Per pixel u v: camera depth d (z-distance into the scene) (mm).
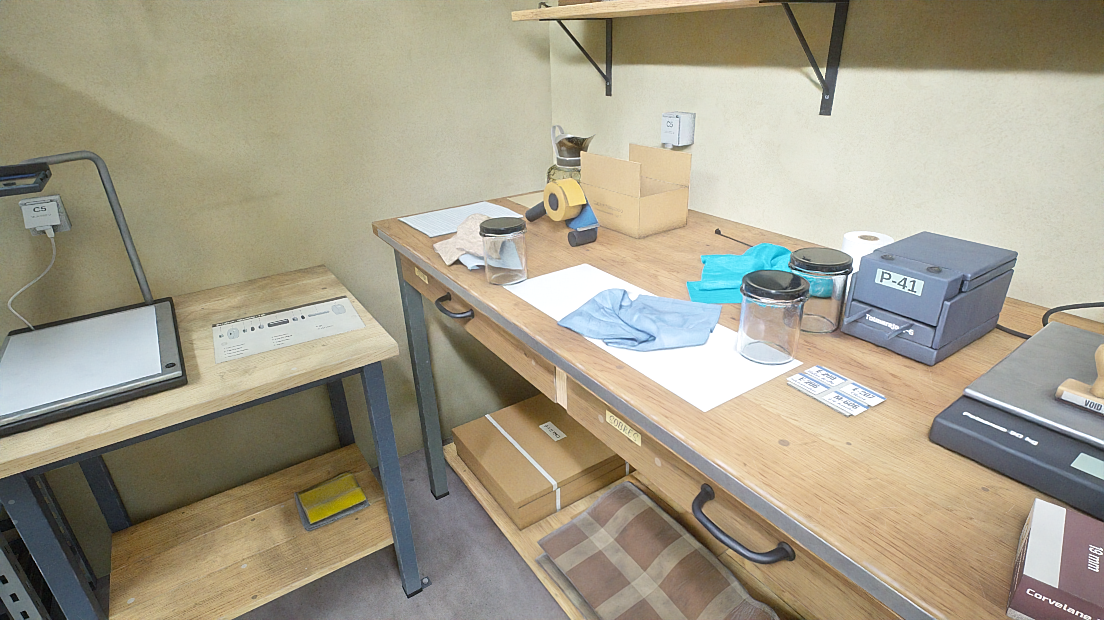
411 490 1883
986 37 900
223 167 1448
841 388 725
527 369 1036
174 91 1344
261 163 1492
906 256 801
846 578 514
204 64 1358
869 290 807
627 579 1316
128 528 1531
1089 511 525
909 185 1049
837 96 1116
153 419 994
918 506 549
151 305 1351
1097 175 834
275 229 1563
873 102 1064
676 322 896
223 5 1341
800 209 1245
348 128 1581
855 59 1071
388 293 1807
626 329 878
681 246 1243
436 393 2033
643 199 1262
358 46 1527
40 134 1241
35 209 1225
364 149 1623
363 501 1581
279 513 1562
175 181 1403
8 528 1401
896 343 795
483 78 1747
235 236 1515
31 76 1204
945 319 735
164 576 1387
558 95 1862
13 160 1231
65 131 1261
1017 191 918
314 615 1481
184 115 1369
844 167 1141
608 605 1261
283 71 1452
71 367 1092
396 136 1660
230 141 1438
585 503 1586
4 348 1176
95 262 1368
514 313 967
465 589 1536
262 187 1512
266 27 1401
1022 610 435
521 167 1921
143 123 1332
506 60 1768
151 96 1323
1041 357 693
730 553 1417
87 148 1291
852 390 720
